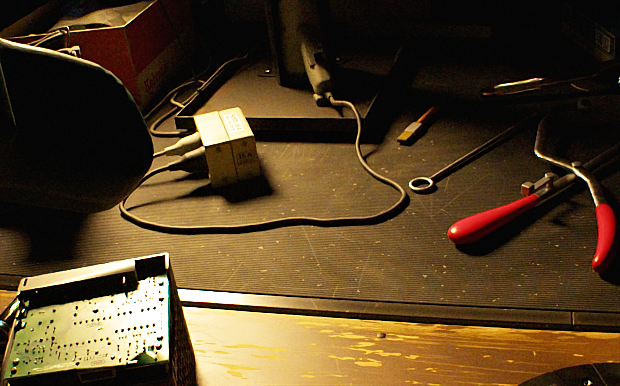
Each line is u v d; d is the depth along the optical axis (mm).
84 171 111
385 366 693
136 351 590
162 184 1087
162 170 1052
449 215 921
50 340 615
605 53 1239
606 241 792
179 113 1224
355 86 1276
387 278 827
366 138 1134
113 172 114
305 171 1067
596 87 1199
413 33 1512
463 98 1220
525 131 1092
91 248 957
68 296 667
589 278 779
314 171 1063
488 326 748
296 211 975
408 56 1418
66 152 109
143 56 1340
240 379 701
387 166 1050
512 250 842
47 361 591
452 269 826
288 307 805
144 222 985
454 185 982
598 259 775
